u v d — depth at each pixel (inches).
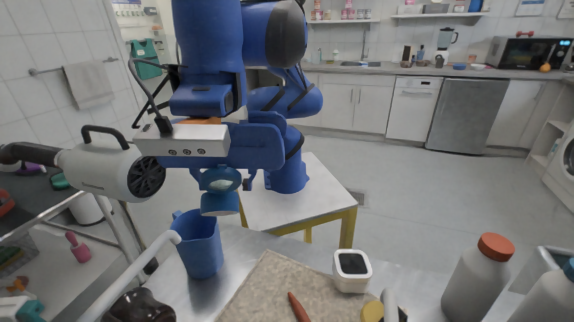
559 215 76.19
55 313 42.34
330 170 101.61
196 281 22.99
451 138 107.01
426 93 101.31
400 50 119.23
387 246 67.62
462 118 101.97
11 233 32.43
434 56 107.81
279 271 23.51
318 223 33.28
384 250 66.50
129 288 58.83
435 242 68.39
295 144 33.38
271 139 14.47
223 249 26.11
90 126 24.93
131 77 92.03
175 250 26.15
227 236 27.65
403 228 73.15
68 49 72.54
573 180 75.08
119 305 17.70
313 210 33.10
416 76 101.69
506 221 74.56
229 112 12.85
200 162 15.12
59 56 70.70
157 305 17.81
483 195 85.38
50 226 60.56
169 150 9.79
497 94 94.29
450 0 104.85
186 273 23.74
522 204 80.93
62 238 57.08
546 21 98.79
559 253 23.52
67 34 71.82
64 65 69.39
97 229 75.88
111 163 23.85
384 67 107.35
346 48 126.23
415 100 106.04
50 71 66.68
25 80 64.44
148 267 35.15
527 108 95.37
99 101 79.24
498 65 97.06
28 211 35.73
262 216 32.34
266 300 21.11
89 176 24.43
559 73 88.91
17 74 62.84
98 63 77.51
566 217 75.38
